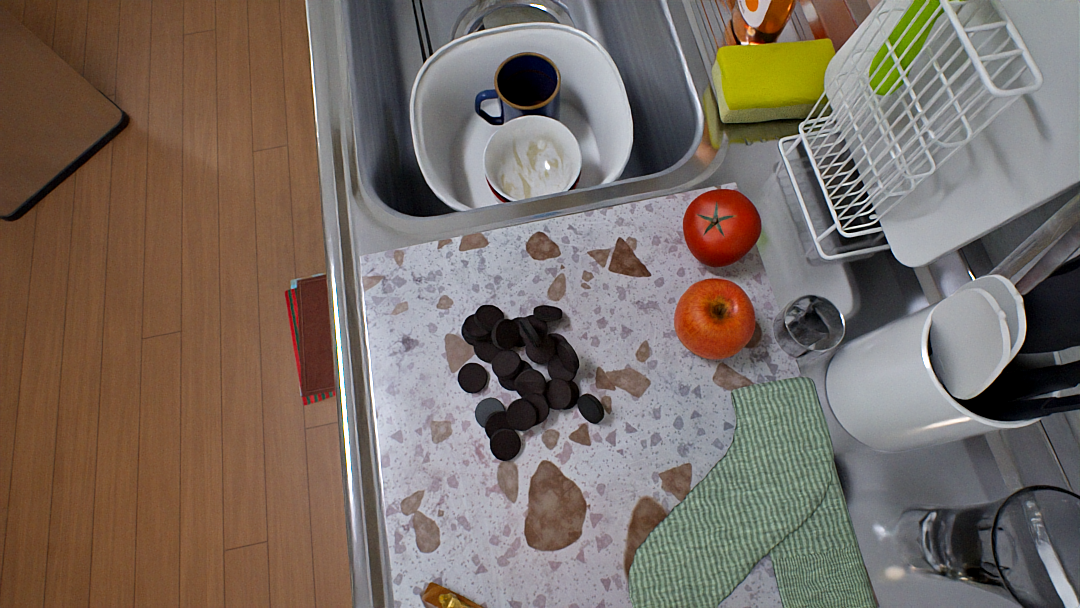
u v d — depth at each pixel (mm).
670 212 527
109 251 1400
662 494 450
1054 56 342
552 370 471
